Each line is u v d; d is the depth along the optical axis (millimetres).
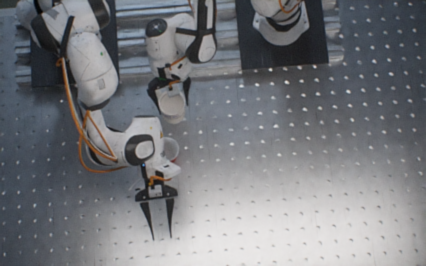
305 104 3193
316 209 3095
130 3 3304
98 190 3121
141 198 2791
